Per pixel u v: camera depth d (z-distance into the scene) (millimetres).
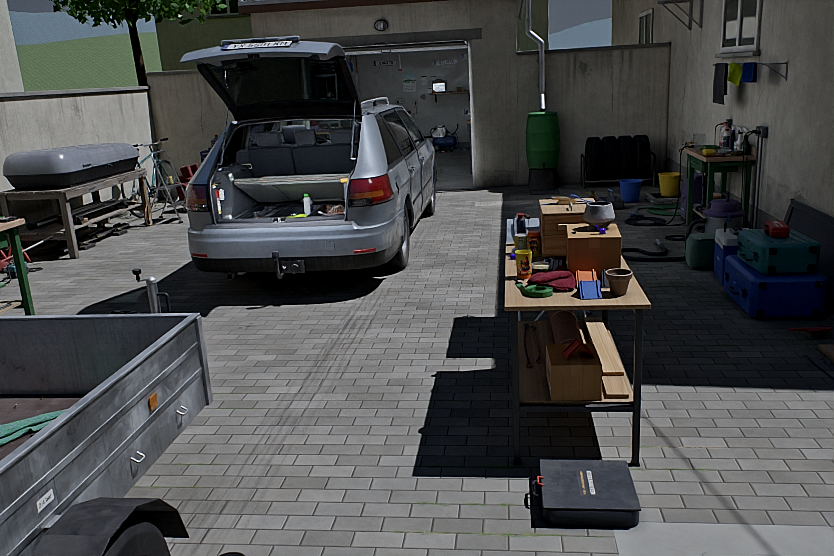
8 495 1873
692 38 9234
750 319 5036
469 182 11874
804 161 5790
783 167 6236
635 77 10644
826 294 5112
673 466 3272
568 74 10734
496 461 3392
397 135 7735
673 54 10313
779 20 6271
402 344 4922
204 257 5990
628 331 4935
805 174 5775
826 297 5103
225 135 6256
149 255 7943
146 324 3009
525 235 3975
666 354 4516
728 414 3720
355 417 3906
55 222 8483
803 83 5783
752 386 4019
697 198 8016
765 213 6696
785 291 4946
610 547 2750
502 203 9865
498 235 7987
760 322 4970
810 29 5634
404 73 16821
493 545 2797
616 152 10351
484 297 5841
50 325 3059
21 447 1939
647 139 10376
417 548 2804
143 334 3023
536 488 3158
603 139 10538
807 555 2651
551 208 3869
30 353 3105
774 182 6455
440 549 2791
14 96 8354
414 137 8871
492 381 4262
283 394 4242
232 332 5345
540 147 10560
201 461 3540
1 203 7885
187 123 11562
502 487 3179
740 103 7362
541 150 10564
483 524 2929
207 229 5927
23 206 8506
